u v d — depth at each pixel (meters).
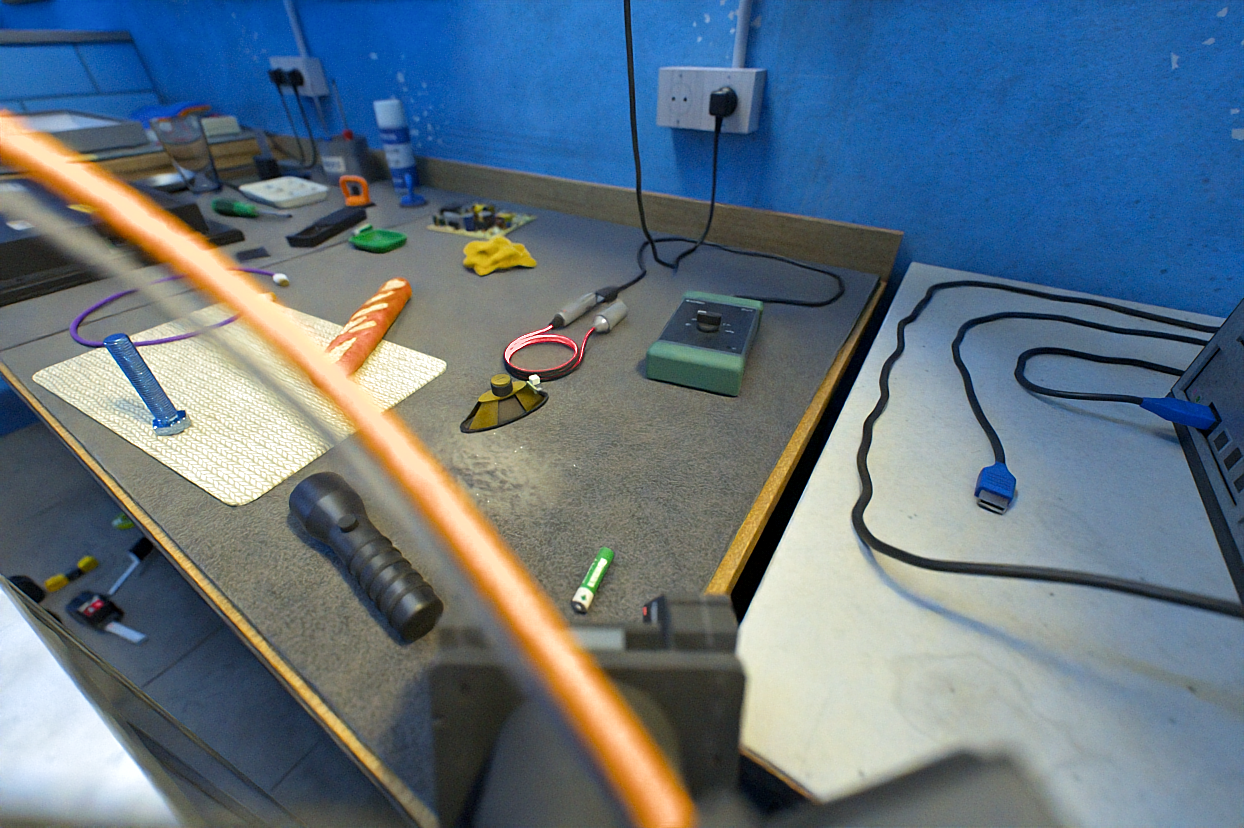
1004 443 0.389
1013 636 0.266
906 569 0.299
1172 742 0.226
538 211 0.976
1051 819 0.067
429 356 0.535
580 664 0.080
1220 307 0.560
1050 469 0.366
